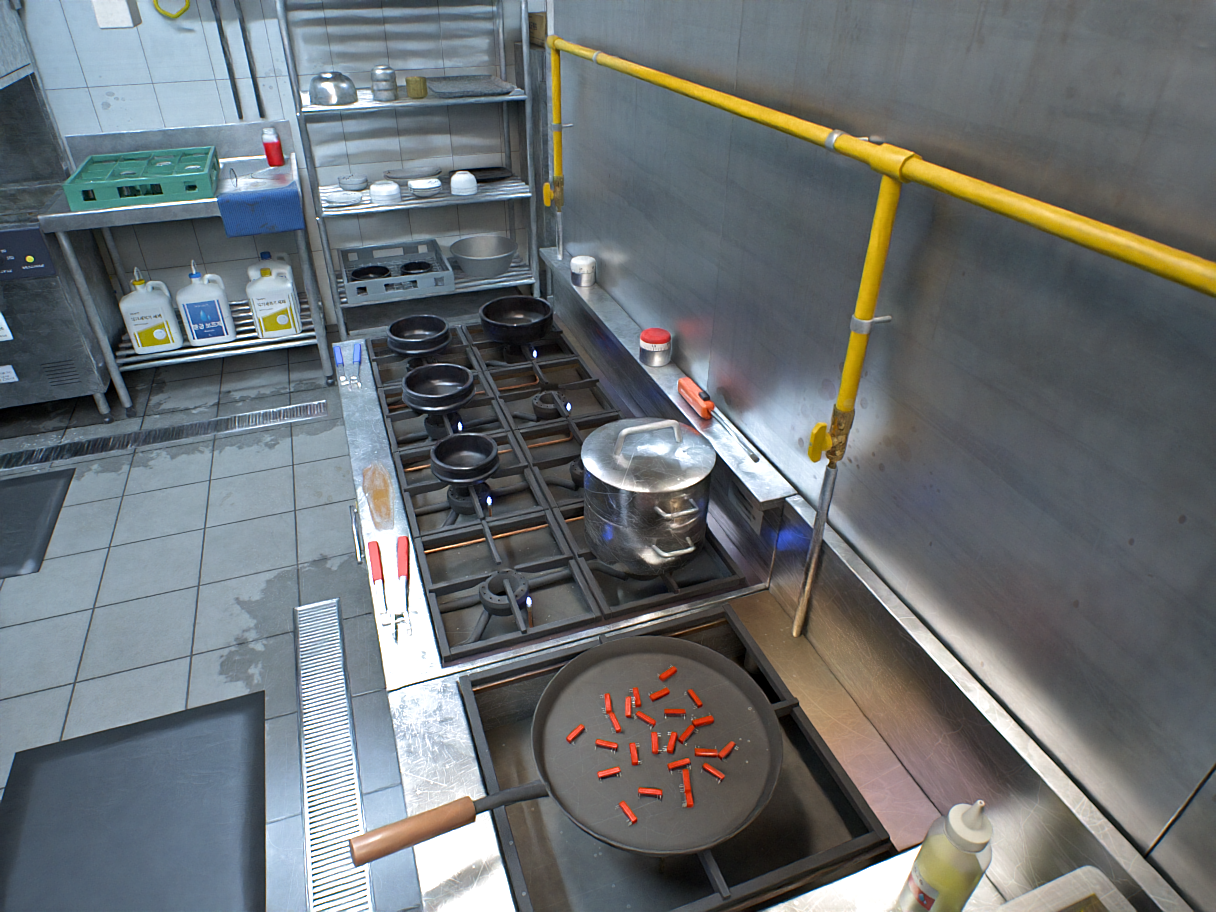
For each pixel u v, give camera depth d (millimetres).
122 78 3148
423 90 3173
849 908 836
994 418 774
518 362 2003
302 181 3599
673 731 998
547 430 1653
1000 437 771
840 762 988
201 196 2912
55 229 2741
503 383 2028
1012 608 798
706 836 880
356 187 3494
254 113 3382
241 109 3329
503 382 2033
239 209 2907
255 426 3169
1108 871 702
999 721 817
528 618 1267
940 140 771
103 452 3004
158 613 2283
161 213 2833
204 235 3576
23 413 3250
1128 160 594
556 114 1794
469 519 1552
